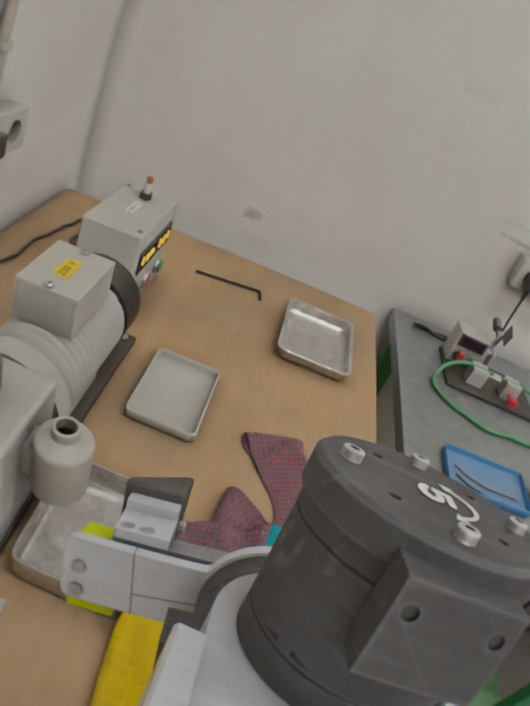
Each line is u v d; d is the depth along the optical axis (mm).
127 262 809
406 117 1060
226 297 1039
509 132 1035
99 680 427
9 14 627
